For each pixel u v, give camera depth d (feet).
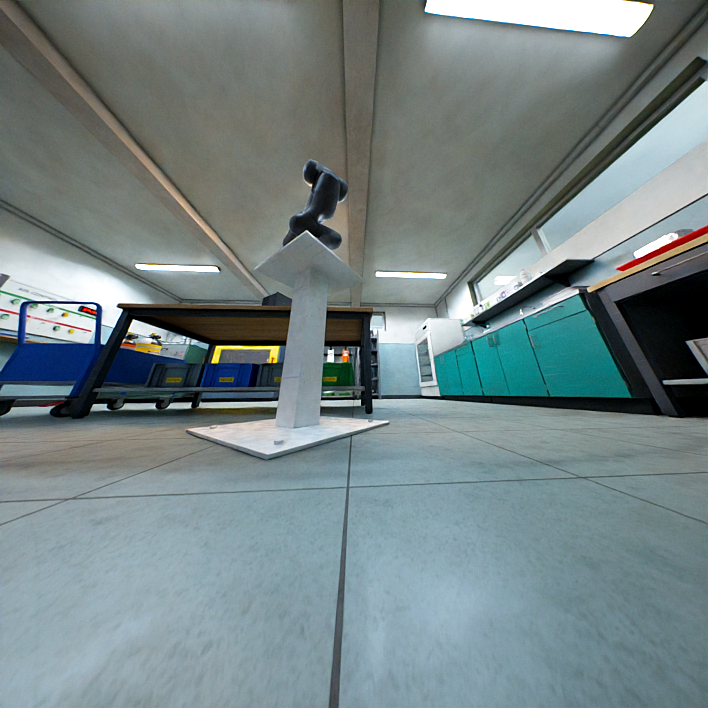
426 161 5.425
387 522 0.527
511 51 3.687
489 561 0.402
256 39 3.535
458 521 0.528
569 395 3.630
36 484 0.778
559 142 5.041
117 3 3.198
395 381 12.095
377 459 1.031
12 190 6.074
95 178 5.763
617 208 4.432
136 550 0.441
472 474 0.830
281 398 2.053
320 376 2.231
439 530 0.494
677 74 3.614
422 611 0.312
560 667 0.247
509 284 7.511
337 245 3.127
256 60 3.757
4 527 0.523
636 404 2.919
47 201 6.427
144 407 5.847
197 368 4.052
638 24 3.338
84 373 3.508
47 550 0.443
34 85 4.031
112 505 0.623
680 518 0.531
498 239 8.032
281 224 7.389
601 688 0.229
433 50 3.667
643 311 3.396
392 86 4.093
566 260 4.815
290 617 0.305
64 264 7.853
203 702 0.222
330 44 3.593
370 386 3.523
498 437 1.502
